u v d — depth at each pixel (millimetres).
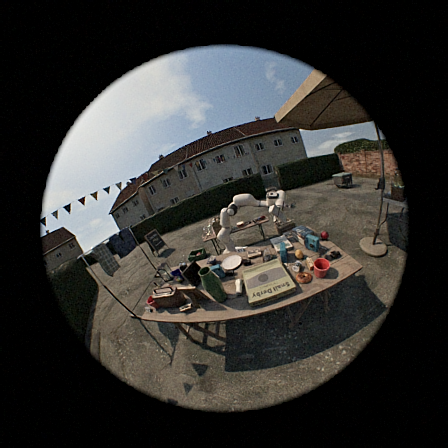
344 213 2080
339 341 489
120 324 1356
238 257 1116
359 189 2746
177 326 808
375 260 846
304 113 1014
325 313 764
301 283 617
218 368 685
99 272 5015
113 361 660
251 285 706
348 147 4112
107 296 2337
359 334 416
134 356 808
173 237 5530
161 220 6998
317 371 378
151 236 3850
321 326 708
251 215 4365
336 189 3602
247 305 639
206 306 725
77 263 2476
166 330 1217
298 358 556
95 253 1194
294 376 429
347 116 886
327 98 680
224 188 6231
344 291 857
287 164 5586
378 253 835
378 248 872
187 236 4837
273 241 1100
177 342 1029
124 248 1827
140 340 1063
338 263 585
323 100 727
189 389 491
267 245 1137
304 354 564
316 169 5493
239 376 576
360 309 586
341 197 2836
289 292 582
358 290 751
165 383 532
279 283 633
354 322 534
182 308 714
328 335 596
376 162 2566
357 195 2472
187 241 4280
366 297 628
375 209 1551
